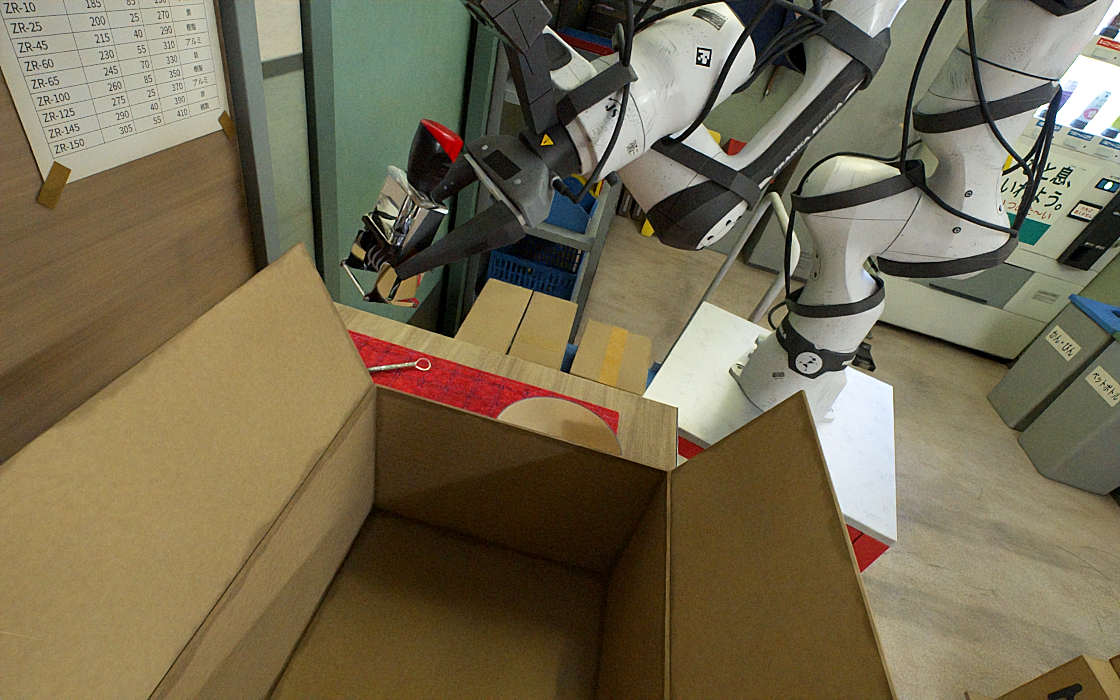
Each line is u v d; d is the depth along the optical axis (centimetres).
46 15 37.3
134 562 23.2
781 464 32.0
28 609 19.5
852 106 257.9
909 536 176.8
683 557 34.0
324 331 35.9
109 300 49.4
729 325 107.3
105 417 22.4
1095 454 208.0
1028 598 167.9
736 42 42.4
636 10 284.8
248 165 60.9
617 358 159.5
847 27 45.0
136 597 23.2
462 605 45.7
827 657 22.9
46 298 43.6
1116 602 175.2
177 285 57.0
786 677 23.8
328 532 39.7
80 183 43.5
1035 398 233.0
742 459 35.1
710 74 44.1
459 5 128.0
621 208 328.1
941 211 65.4
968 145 60.2
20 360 43.0
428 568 47.6
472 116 151.1
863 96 254.7
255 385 30.1
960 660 145.3
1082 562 186.1
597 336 166.0
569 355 182.0
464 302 198.3
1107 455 207.2
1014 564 177.9
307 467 33.6
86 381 49.6
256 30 54.7
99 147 44.0
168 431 25.0
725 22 43.6
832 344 79.1
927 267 69.6
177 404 25.5
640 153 46.9
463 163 48.0
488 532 49.7
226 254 63.1
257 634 32.3
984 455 222.4
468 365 70.3
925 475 203.4
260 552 29.4
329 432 35.8
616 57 43.8
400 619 43.7
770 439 34.1
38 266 42.2
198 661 26.2
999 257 66.3
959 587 164.9
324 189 80.3
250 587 29.5
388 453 45.4
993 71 55.9
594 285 257.5
